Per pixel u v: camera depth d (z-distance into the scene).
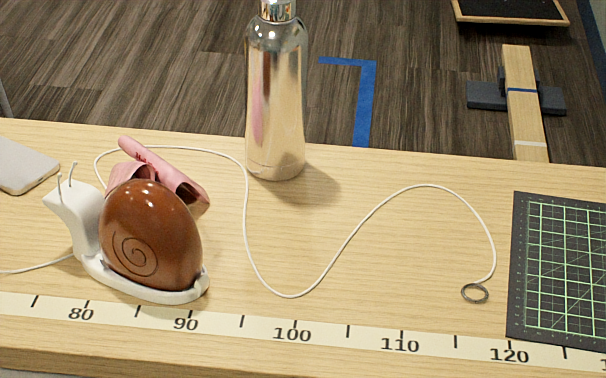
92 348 0.868
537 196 1.078
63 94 3.036
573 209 1.060
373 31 3.469
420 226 1.031
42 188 1.065
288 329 0.896
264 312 0.914
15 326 0.888
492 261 0.987
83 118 2.923
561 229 1.030
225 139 1.159
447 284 0.955
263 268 0.966
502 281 0.962
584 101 3.104
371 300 0.932
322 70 3.218
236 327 0.896
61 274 0.949
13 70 3.151
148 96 3.042
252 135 1.063
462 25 3.532
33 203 1.042
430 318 0.914
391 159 1.135
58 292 0.928
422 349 0.880
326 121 2.953
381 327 0.902
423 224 1.034
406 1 3.688
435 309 0.925
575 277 0.966
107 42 3.334
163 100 3.025
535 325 0.907
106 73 3.155
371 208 1.054
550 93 3.079
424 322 0.910
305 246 0.997
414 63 3.279
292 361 0.863
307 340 0.885
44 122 1.177
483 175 1.114
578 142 2.901
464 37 3.453
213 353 0.868
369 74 3.205
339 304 0.926
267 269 0.965
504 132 2.934
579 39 3.469
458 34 3.471
